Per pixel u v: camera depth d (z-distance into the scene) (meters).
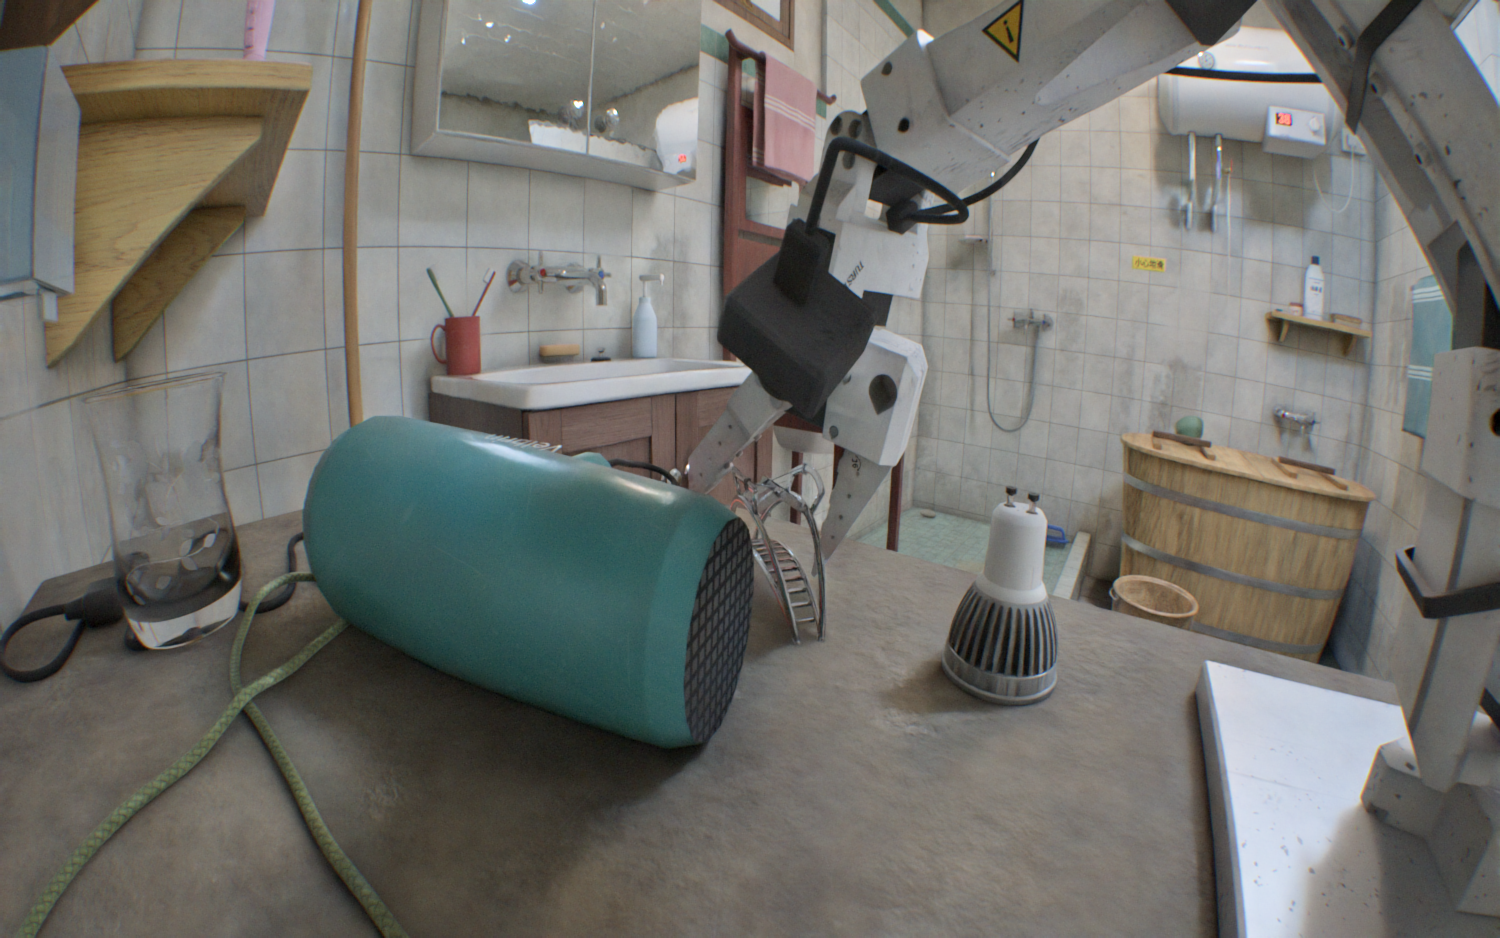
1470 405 0.061
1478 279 0.060
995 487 2.804
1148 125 2.023
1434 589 0.076
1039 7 0.130
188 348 0.615
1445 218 0.067
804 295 0.158
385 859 0.118
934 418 2.963
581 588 0.152
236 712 0.145
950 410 2.899
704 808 0.152
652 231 1.404
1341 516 1.341
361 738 0.158
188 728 0.136
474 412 0.864
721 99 1.519
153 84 0.231
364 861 0.115
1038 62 0.139
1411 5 0.051
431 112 0.801
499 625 0.158
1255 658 0.207
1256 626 1.576
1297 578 1.459
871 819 0.148
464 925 0.107
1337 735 0.128
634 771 0.164
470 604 0.160
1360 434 1.611
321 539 0.182
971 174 0.198
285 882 0.101
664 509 0.163
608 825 0.143
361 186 0.818
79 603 0.162
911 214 0.201
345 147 0.777
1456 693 0.065
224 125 0.326
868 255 0.208
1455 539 0.067
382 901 0.106
